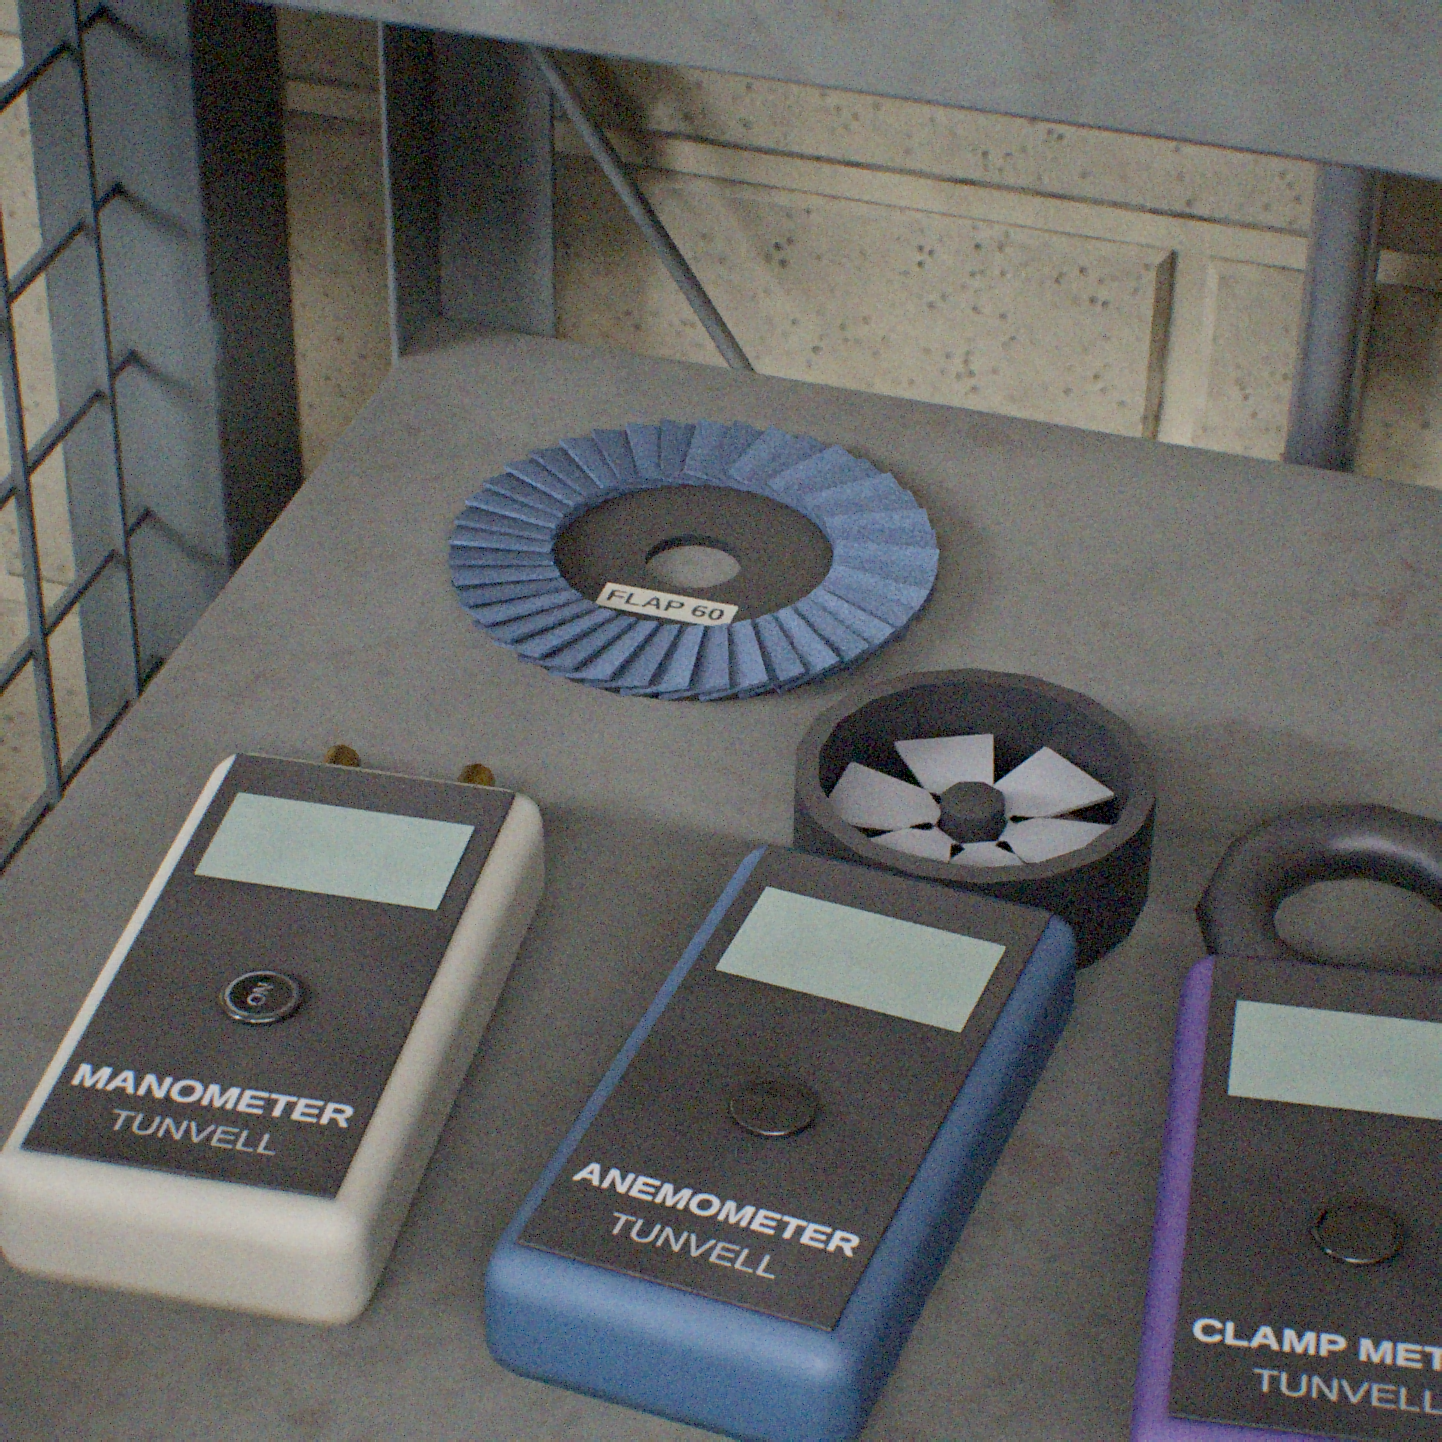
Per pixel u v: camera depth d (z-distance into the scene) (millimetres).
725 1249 690
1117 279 989
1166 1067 779
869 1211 699
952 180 990
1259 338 986
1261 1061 733
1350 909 822
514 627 892
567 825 842
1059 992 764
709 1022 741
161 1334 714
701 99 997
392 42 955
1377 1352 671
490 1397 702
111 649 1095
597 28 452
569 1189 702
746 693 876
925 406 987
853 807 823
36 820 1030
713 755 864
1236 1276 686
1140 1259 734
